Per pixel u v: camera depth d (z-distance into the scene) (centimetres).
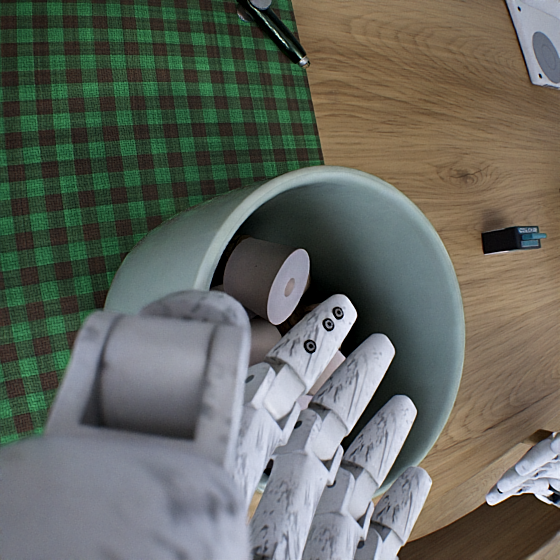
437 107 47.2
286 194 21.8
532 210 55.1
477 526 47.2
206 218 17.7
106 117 29.6
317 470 11.3
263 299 23.0
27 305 26.2
